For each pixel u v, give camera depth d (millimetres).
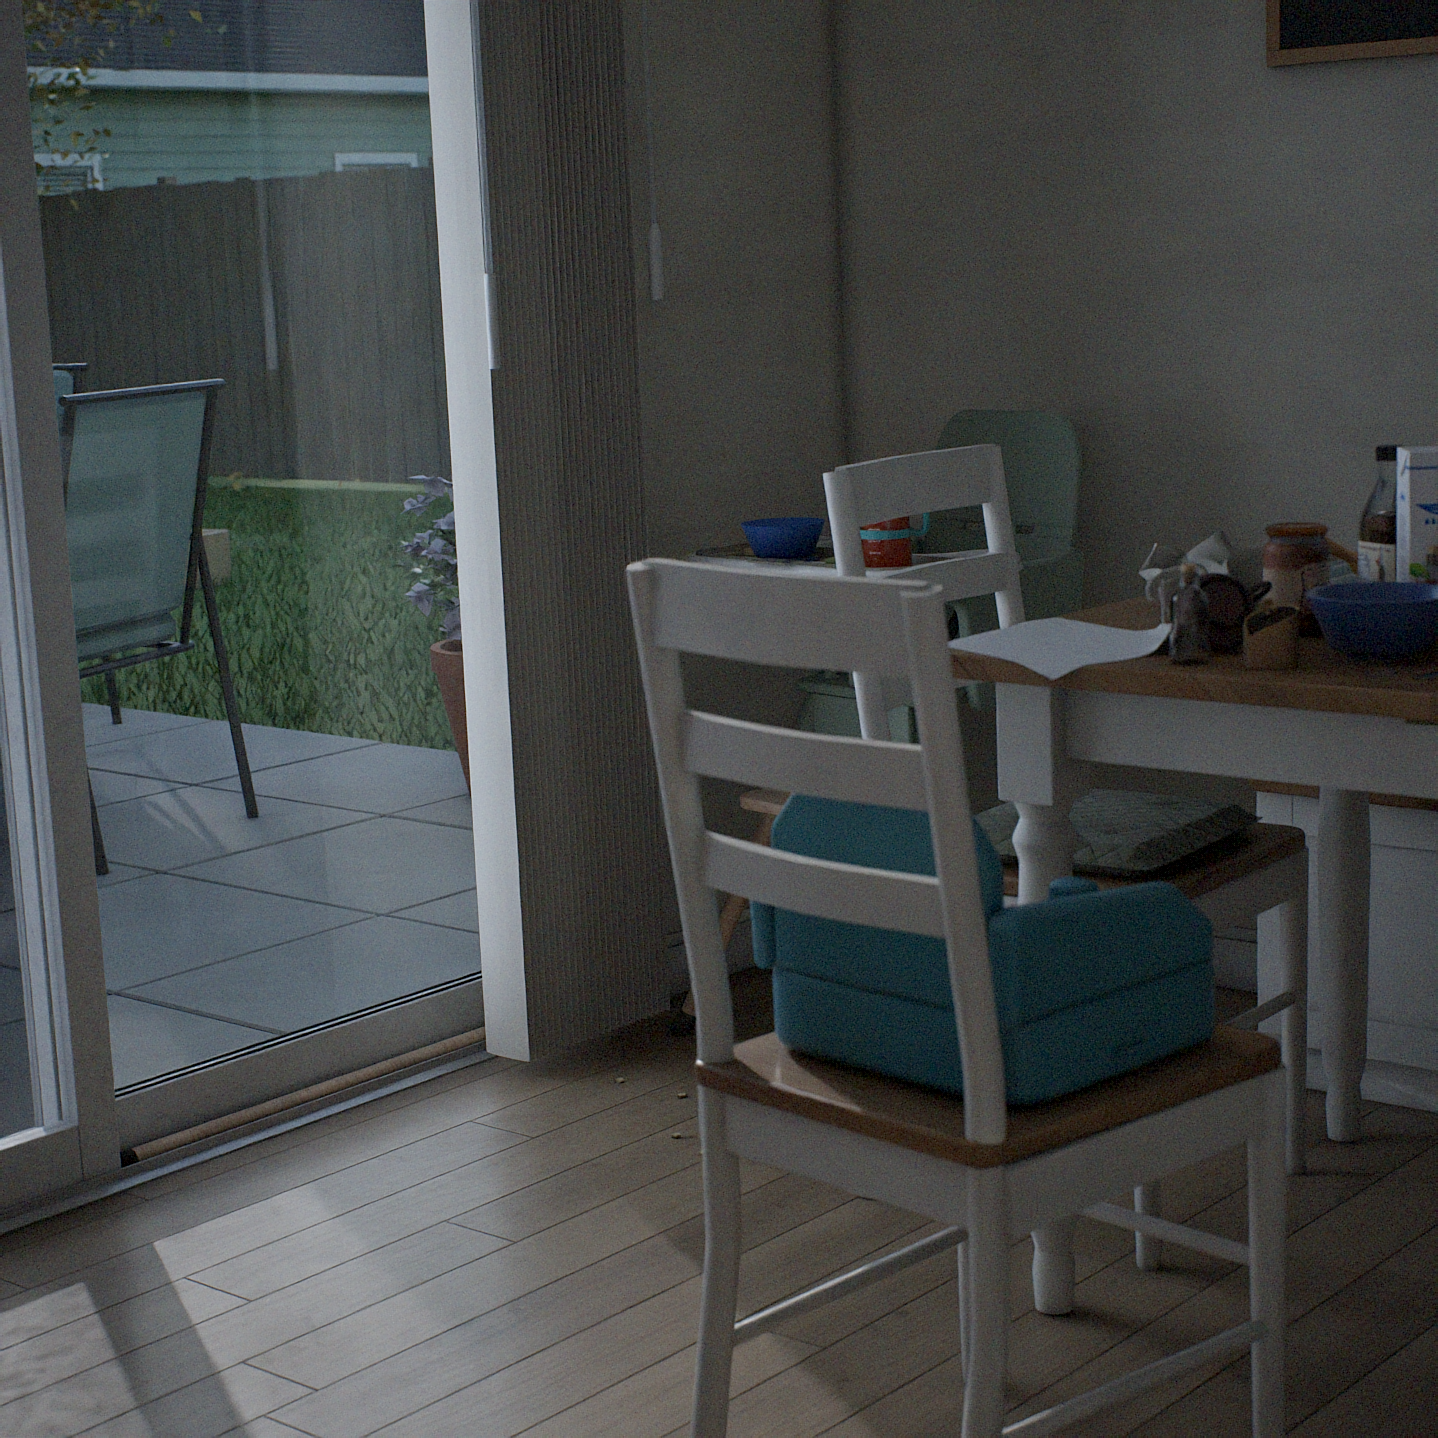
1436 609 2607
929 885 2193
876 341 4466
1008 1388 2788
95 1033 3469
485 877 3876
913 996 2332
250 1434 2755
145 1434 2766
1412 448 2785
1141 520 4186
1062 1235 2943
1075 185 4165
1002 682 2764
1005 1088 2277
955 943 2172
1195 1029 2417
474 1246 3251
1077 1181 2271
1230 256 4009
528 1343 2955
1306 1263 3087
